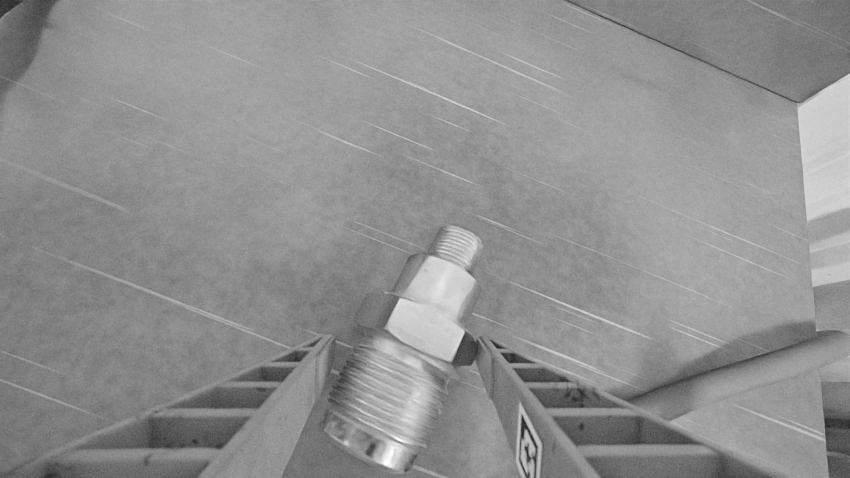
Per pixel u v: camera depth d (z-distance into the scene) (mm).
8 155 139
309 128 166
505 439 136
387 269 150
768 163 214
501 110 191
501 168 178
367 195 160
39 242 131
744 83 236
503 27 213
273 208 151
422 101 184
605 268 170
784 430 158
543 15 223
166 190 145
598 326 159
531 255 165
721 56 229
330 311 141
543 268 164
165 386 123
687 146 207
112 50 162
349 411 102
